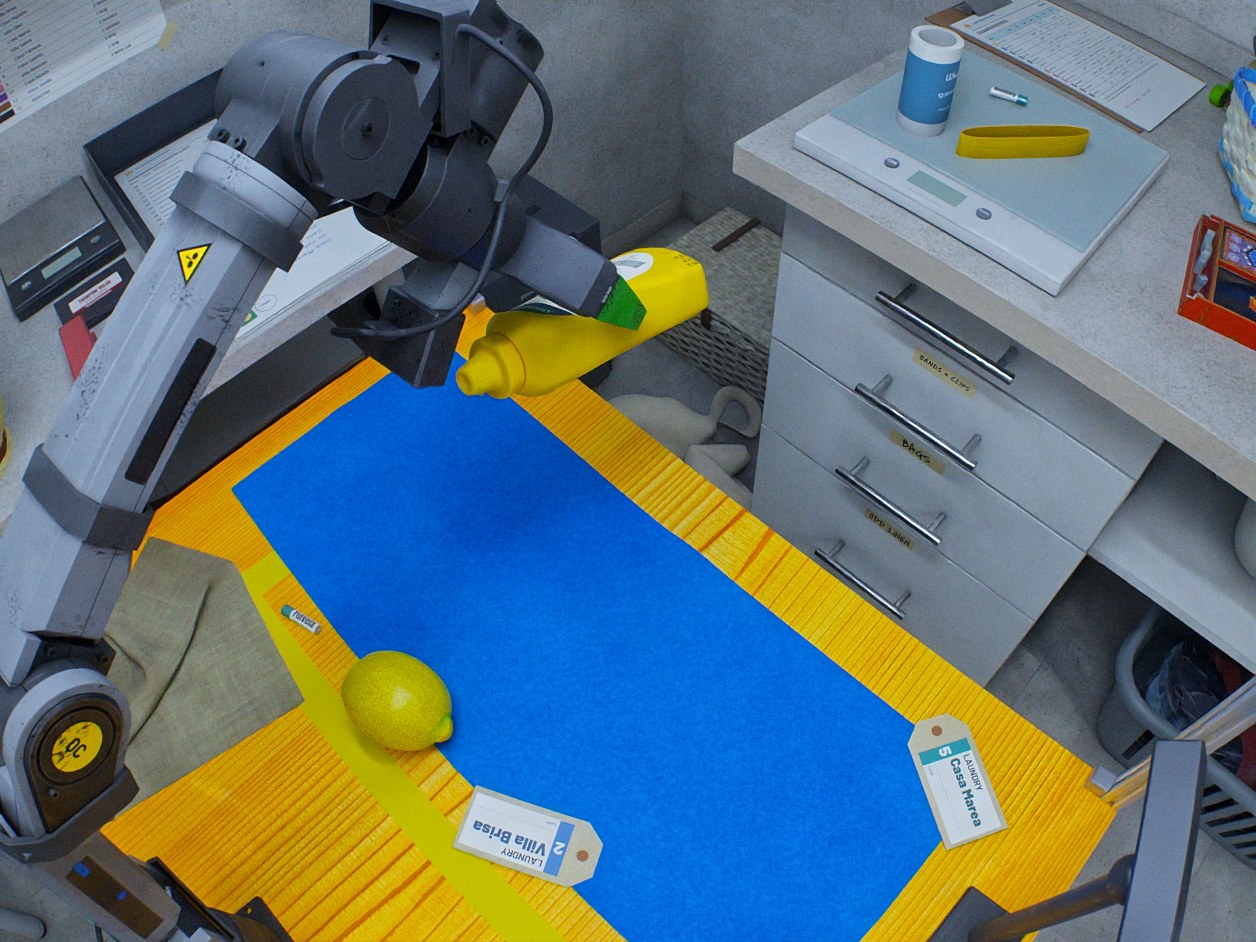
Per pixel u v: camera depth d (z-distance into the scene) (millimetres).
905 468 1120
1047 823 623
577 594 751
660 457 852
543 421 877
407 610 735
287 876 577
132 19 942
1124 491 864
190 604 715
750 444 1749
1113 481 868
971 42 1041
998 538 1061
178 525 779
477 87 382
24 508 277
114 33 932
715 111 1895
